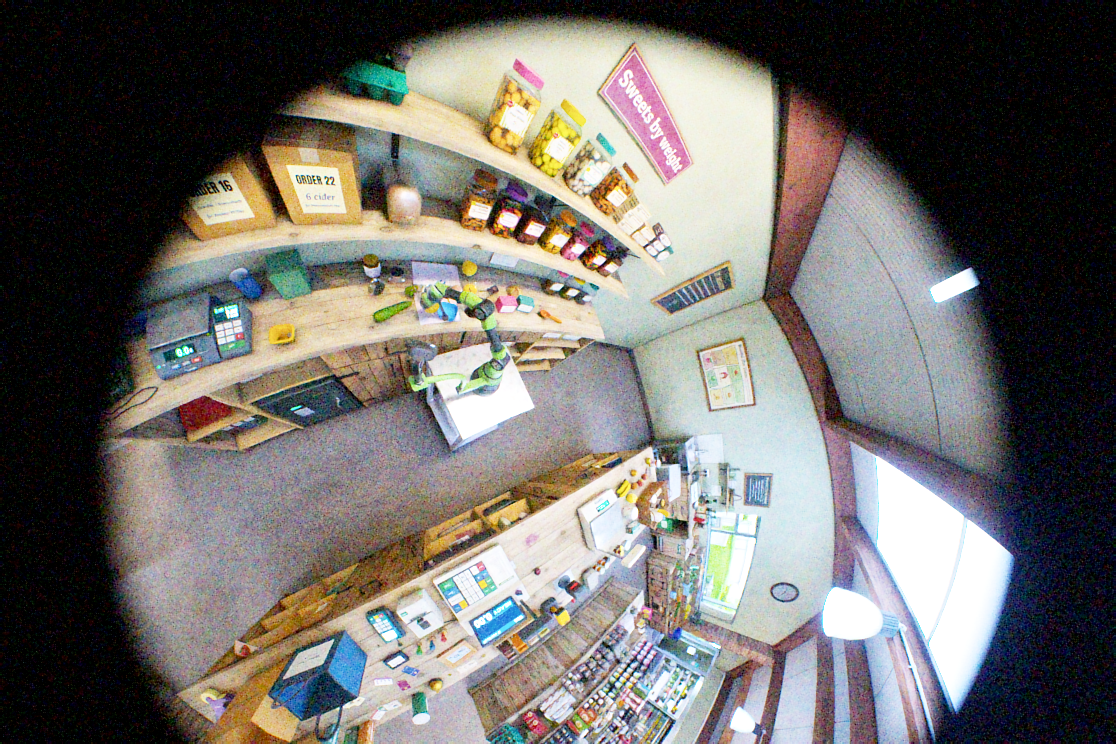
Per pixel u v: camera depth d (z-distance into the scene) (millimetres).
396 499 1302
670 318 1986
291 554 745
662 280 1183
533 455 2081
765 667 2287
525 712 1302
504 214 407
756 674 2409
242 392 312
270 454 662
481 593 798
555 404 2232
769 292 1087
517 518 1489
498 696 1478
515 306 872
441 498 1534
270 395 437
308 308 340
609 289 981
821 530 1542
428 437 1449
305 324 350
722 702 2705
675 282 1205
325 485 946
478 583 808
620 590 2697
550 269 958
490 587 827
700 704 2961
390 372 862
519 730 1279
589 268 832
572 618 2439
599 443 2706
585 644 1979
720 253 773
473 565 813
